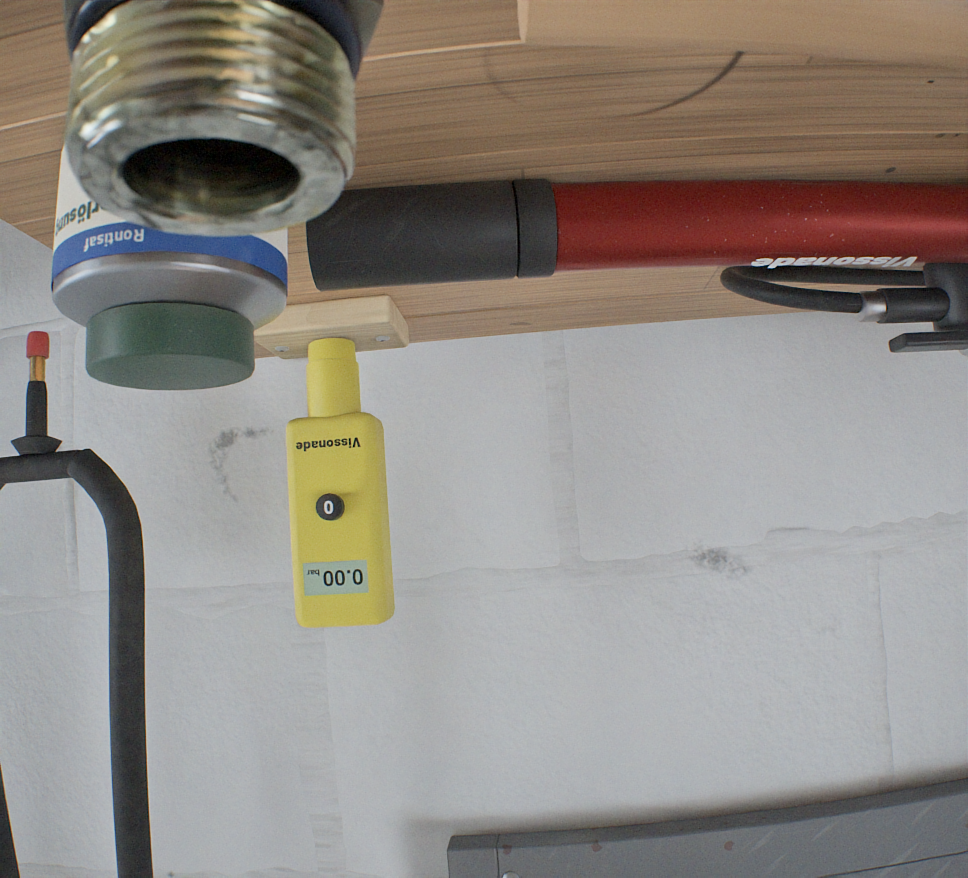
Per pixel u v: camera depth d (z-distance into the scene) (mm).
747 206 197
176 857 366
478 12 133
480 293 303
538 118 173
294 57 65
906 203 200
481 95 161
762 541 368
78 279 144
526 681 367
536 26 107
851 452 370
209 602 382
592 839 335
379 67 148
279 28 64
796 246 202
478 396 386
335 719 371
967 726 347
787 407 378
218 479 390
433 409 387
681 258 203
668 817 352
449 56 146
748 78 158
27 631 388
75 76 66
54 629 387
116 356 148
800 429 376
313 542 292
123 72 60
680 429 378
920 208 199
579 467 379
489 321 345
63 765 376
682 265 208
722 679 359
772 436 376
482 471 381
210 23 61
